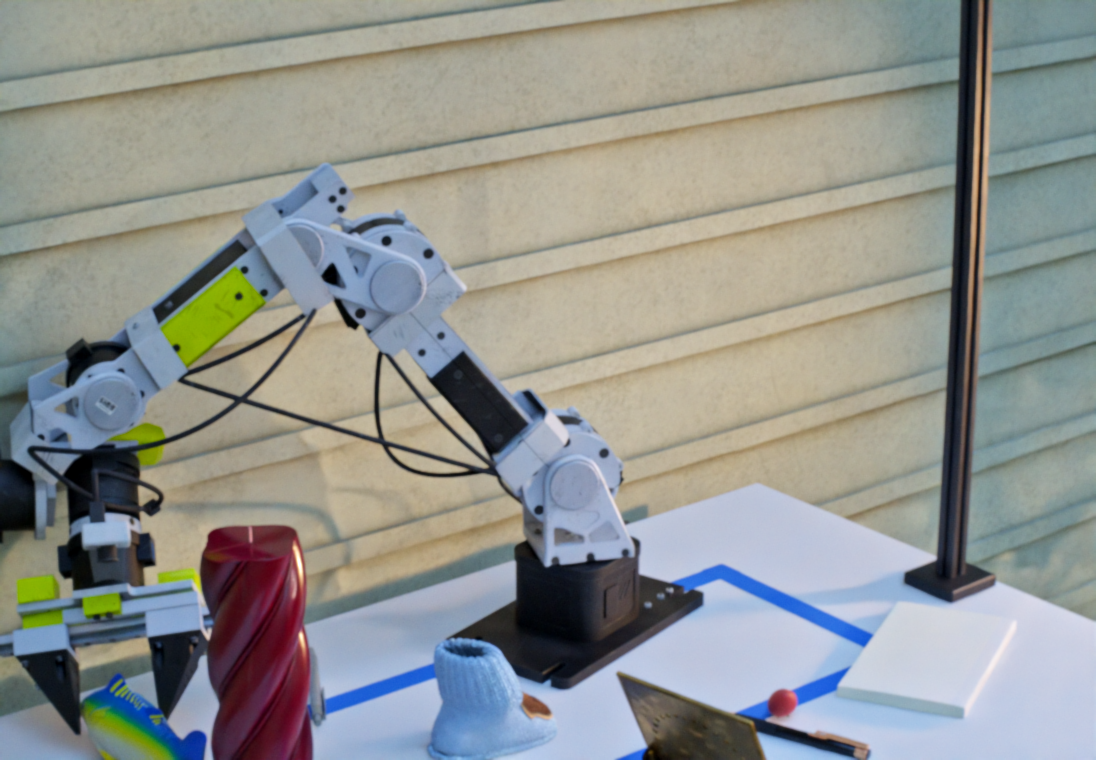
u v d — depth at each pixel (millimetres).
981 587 1918
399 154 1938
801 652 1824
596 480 1803
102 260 1809
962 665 1762
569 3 2001
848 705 1730
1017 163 2401
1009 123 2388
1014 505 2557
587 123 2046
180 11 1792
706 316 2200
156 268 1840
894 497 2419
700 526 2090
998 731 1674
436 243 1993
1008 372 2490
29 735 1727
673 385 2198
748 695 1755
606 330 2131
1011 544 2561
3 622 1840
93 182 1787
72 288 1800
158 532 1905
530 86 2008
